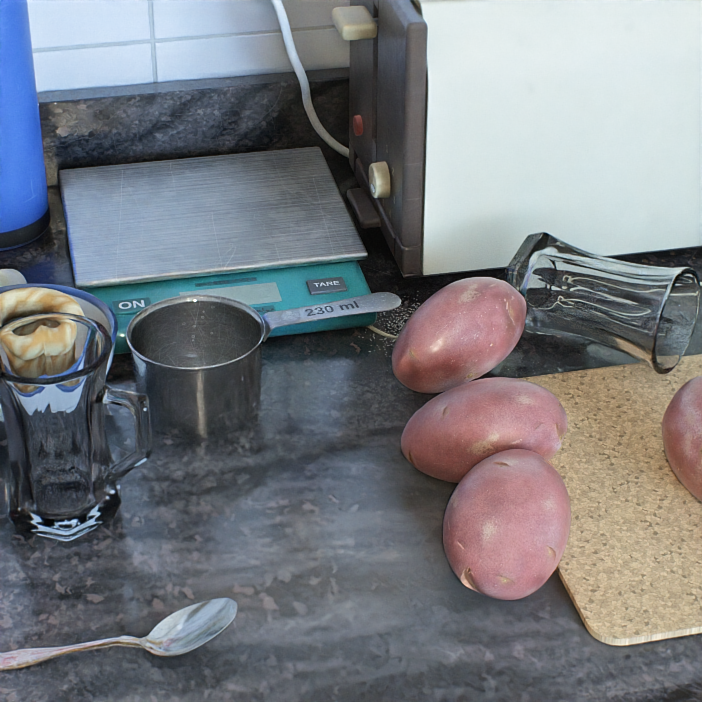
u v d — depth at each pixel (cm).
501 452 88.2
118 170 119.9
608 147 108.5
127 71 122.3
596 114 107.1
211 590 86.3
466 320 97.9
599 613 84.2
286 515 91.5
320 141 126.1
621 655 82.4
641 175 110.2
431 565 88.0
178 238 111.6
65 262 114.3
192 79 123.7
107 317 99.6
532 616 84.8
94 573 87.4
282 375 102.9
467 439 90.2
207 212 114.7
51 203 121.4
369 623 84.3
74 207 115.2
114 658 82.1
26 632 83.6
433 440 91.4
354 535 90.1
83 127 121.5
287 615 84.8
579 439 96.6
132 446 96.7
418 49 102.2
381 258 114.9
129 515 91.4
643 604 84.8
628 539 89.1
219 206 115.4
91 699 79.8
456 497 85.7
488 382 92.0
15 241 115.3
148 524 90.8
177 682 80.8
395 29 104.3
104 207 115.2
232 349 101.9
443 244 109.8
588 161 108.8
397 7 103.7
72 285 111.8
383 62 108.7
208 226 113.0
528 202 109.4
